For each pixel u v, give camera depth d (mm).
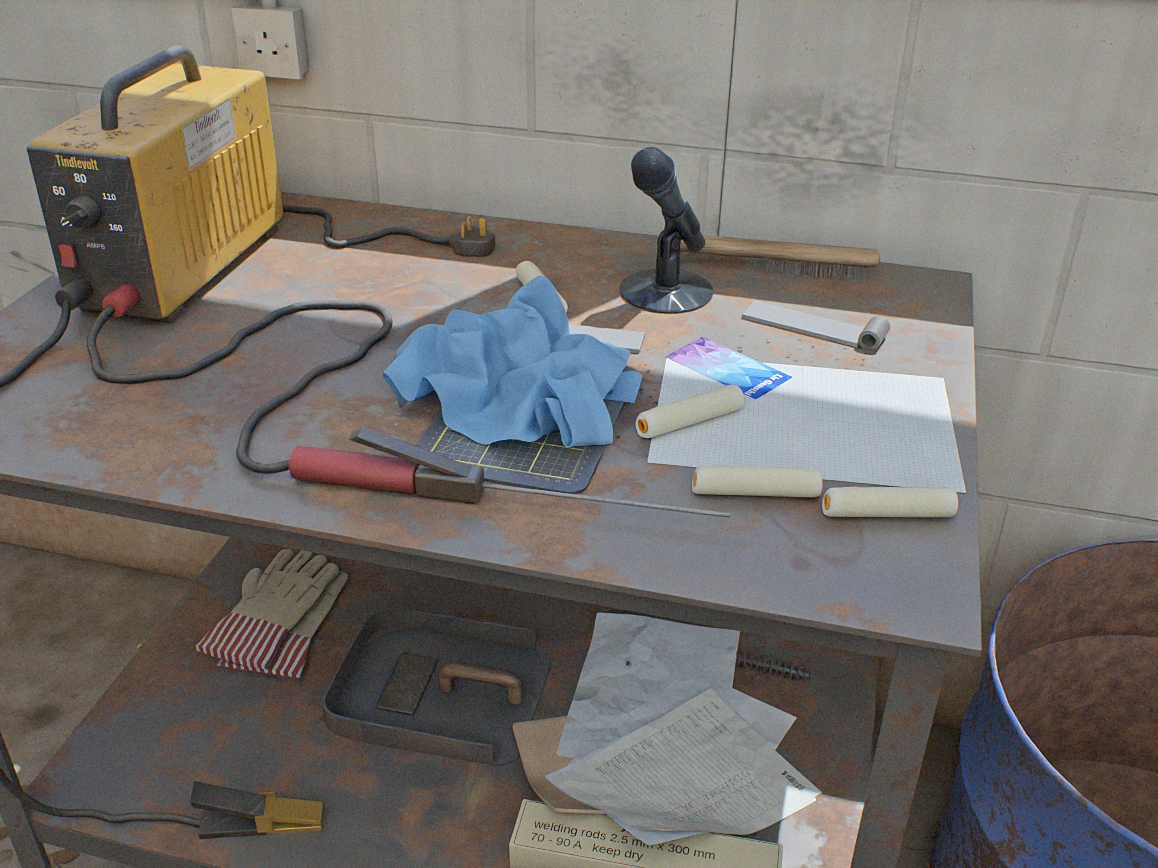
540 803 1467
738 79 1454
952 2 1345
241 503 1084
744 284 1462
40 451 1149
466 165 1611
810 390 1254
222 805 1449
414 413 1212
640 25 1450
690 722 1629
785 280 1473
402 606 1831
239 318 1378
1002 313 1528
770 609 971
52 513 2213
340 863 1445
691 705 1652
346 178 1669
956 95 1398
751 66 1442
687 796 1524
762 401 1235
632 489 1107
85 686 1984
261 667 1685
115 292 1304
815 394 1247
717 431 1187
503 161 1594
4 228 1876
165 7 1599
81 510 2187
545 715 1648
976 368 1578
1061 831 1282
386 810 1511
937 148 1437
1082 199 1425
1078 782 1797
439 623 1766
